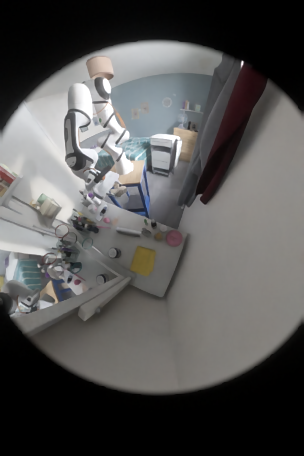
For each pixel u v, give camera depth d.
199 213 0.481
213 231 0.244
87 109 0.120
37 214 0.299
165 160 1.416
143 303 0.260
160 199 1.531
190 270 0.283
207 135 0.265
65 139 0.137
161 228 0.471
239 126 0.093
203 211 0.417
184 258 0.427
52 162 0.324
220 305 0.081
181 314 0.156
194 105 0.888
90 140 1.386
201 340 0.052
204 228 0.329
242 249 0.104
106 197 1.581
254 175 0.104
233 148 0.146
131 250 0.447
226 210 0.202
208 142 0.289
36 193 0.286
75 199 0.706
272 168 0.058
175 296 0.271
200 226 0.387
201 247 0.287
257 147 0.083
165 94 0.822
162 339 0.098
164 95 0.849
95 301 0.113
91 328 0.067
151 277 0.384
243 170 0.142
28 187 0.210
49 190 0.392
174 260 0.424
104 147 0.414
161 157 1.387
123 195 1.587
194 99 0.777
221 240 0.183
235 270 0.099
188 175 0.593
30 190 0.231
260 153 0.079
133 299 0.264
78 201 0.755
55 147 0.285
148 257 0.424
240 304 0.053
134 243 0.465
